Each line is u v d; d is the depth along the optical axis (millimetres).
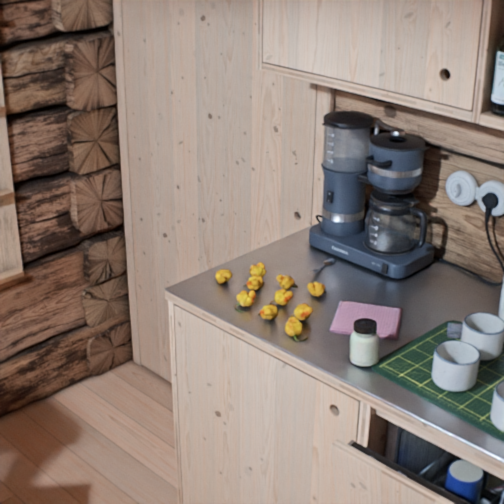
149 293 3160
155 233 3013
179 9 2561
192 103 2654
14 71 2652
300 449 1865
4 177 2716
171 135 2778
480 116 1629
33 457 2839
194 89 2627
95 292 3170
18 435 2946
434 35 1644
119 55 2843
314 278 2084
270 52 1969
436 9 1622
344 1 1772
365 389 1654
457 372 1608
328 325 1878
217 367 1990
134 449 2895
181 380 2118
